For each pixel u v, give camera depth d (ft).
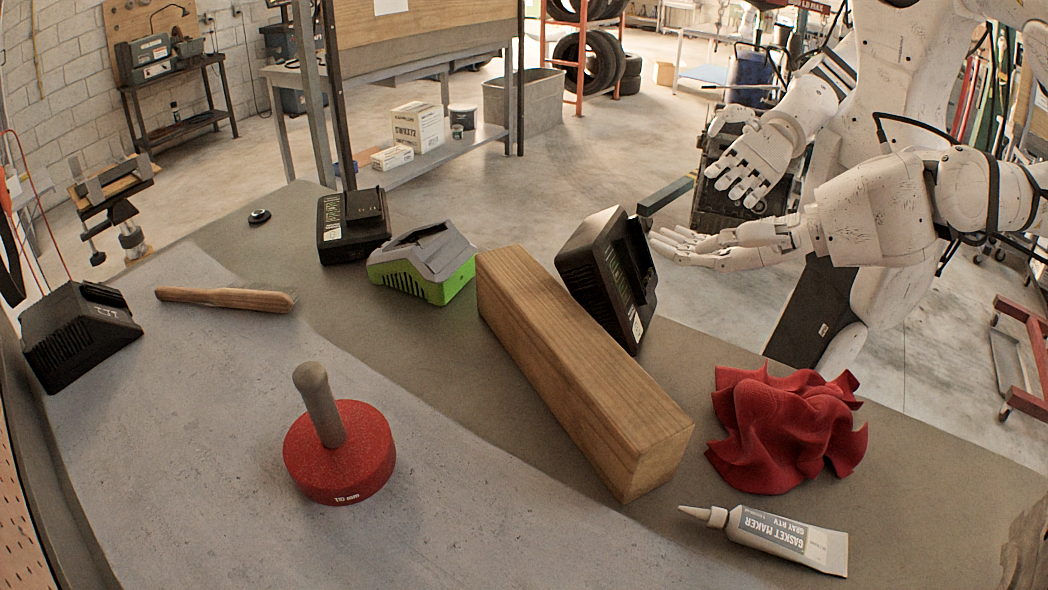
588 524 1.369
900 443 1.525
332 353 1.941
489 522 1.375
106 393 1.668
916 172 1.148
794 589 1.147
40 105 8.853
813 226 1.398
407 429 1.649
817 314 2.276
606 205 9.495
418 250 2.108
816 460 1.453
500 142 12.285
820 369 2.284
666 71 17.830
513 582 1.223
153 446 1.493
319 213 2.574
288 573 1.195
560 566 1.262
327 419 1.355
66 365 1.643
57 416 1.522
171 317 2.094
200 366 1.843
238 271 2.420
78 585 0.791
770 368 1.885
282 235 2.718
